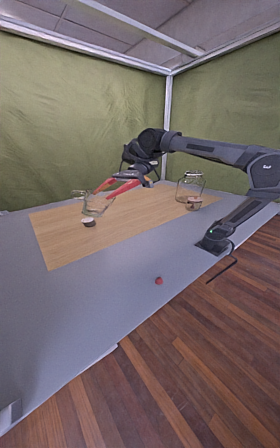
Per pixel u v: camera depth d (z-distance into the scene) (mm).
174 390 653
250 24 1556
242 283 1128
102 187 388
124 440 546
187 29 1836
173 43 602
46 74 590
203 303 998
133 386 667
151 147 326
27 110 629
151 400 629
